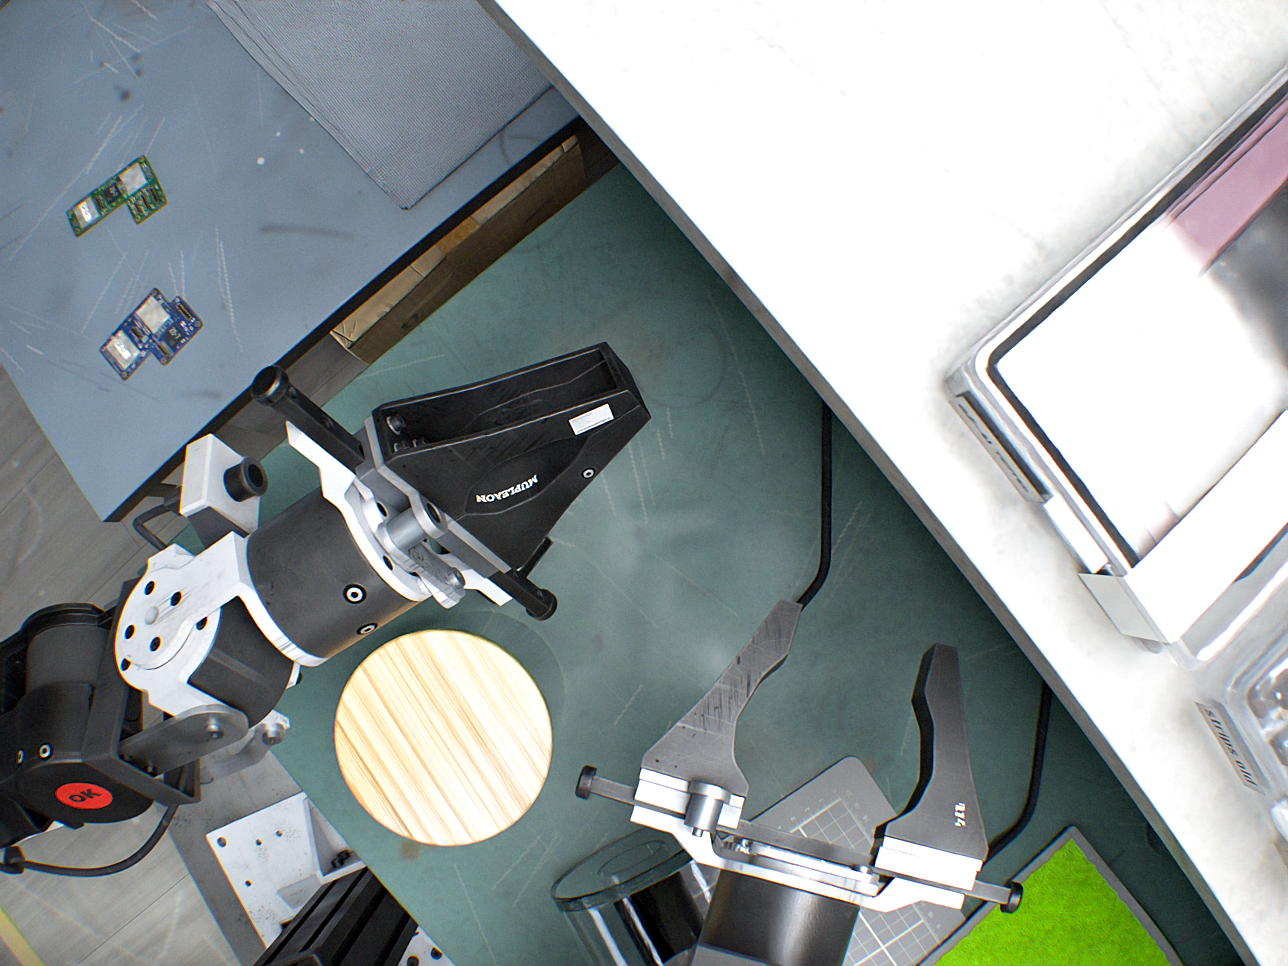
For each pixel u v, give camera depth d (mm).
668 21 323
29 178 732
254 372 729
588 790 459
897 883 445
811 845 452
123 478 726
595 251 733
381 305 1275
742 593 727
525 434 413
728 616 727
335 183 734
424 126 727
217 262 731
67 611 476
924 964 712
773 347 732
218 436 906
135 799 467
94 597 1478
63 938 1460
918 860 443
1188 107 324
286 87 732
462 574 470
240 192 733
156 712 1474
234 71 736
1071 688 318
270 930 990
